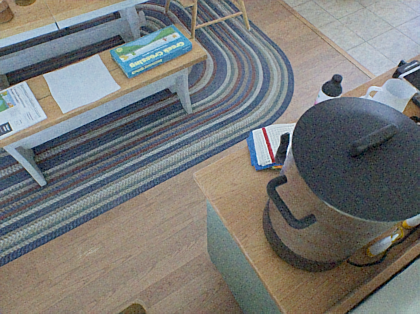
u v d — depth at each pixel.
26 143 1.713
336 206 0.444
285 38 2.561
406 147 0.477
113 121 2.078
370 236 0.517
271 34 2.585
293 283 0.719
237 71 2.345
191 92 2.225
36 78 1.649
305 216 0.503
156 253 1.632
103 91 1.607
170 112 2.126
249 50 2.471
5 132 1.455
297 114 2.139
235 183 0.852
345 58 2.443
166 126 2.062
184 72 1.827
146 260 1.613
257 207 0.816
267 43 2.517
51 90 1.603
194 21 2.318
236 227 0.787
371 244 0.770
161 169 1.890
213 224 1.068
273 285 0.716
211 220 1.067
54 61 2.370
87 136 2.013
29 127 1.481
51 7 1.483
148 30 2.580
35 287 1.541
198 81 2.284
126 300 1.513
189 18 2.673
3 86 2.098
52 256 1.618
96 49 2.447
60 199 1.785
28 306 1.497
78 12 1.499
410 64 1.052
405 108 1.002
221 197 0.830
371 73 2.353
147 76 1.671
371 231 0.490
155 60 1.676
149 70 1.695
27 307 1.495
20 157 1.618
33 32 1.516
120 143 1.988
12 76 2.278
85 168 1.887
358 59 2.438
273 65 2.383
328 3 2.822
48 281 1.555
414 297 0.440
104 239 1.667
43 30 1.534
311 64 2.403
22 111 1.522
